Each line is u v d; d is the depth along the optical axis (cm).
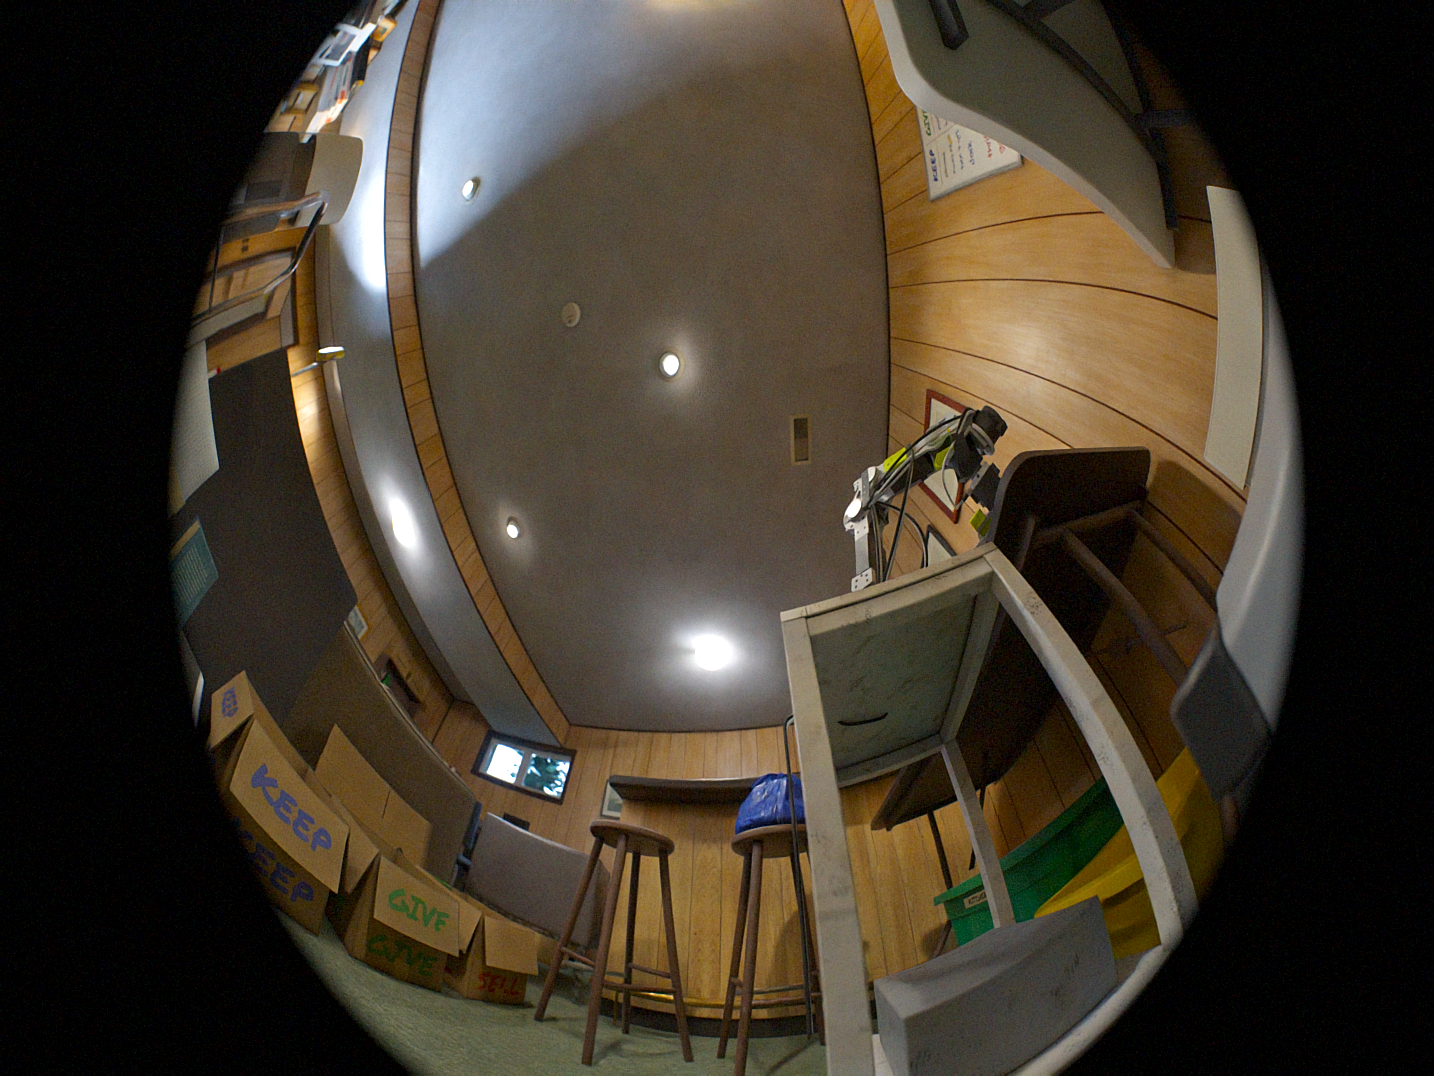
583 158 129.9
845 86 110.9
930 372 139.5
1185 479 21.1
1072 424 59.0
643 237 155.3
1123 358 35.7
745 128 128.2
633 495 220.6
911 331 150.3
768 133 129.4
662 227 153.4
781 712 321.1
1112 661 42.7
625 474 214.4
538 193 135.5
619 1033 34.8
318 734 30.1
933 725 50.6
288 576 29.6
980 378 101.7
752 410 198.7
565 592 255.7
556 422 198.3
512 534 229.7
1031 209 50.8
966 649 40.8
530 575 249.4
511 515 226.0
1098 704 14.3
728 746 317.4
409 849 47.1
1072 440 59.8
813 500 223.1
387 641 248.6
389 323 126.4
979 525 51.6
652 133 127.4
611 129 123.4
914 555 179.3
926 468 65.3
